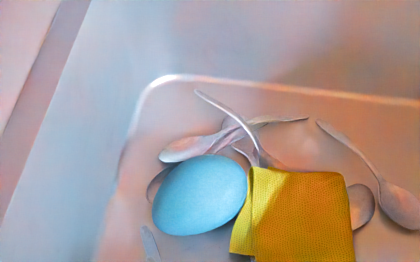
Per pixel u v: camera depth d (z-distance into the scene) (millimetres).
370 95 547
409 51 493
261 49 511
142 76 523
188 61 535
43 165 320
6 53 337
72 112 356
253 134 496
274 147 513
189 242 459
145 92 539
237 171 438
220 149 490
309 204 464
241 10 474
